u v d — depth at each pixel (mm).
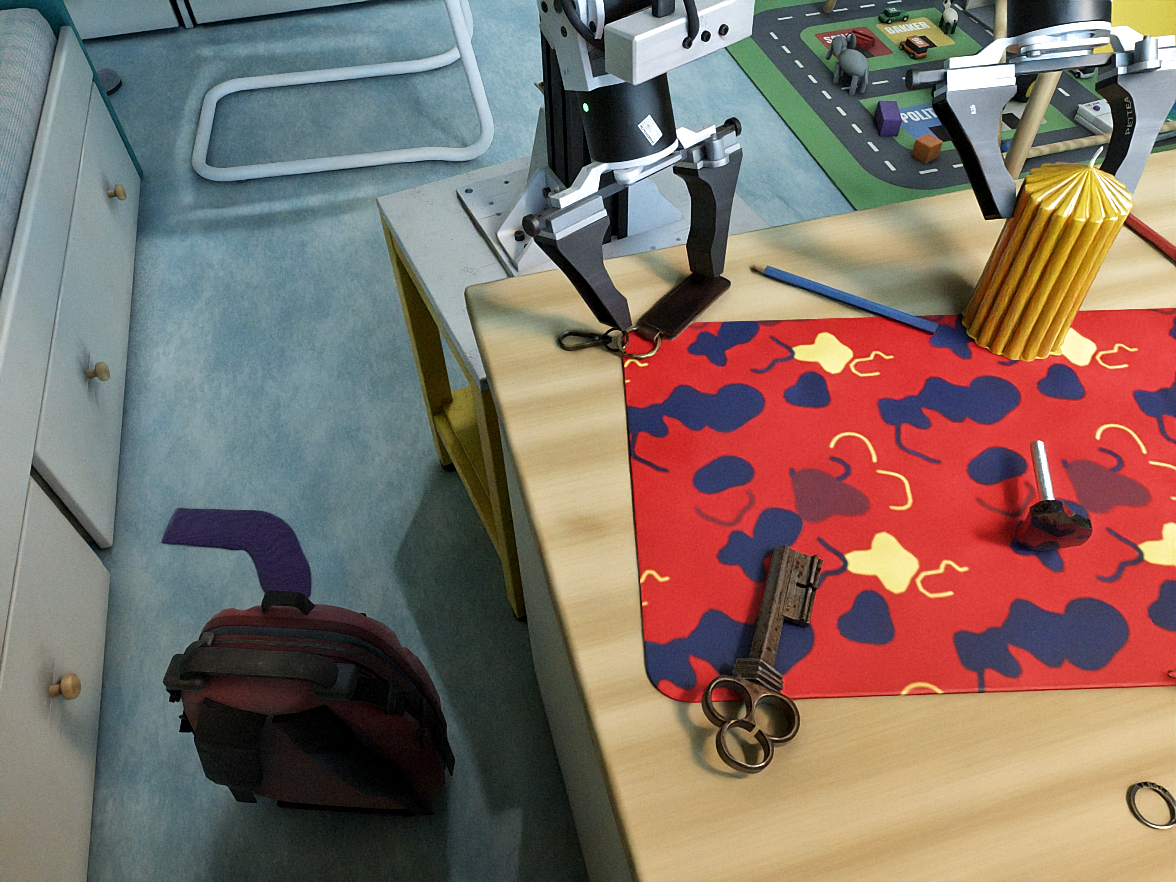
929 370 585
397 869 972
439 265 903
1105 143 1771
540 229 524
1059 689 442
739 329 612
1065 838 398
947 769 418
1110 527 503
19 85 1357
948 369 585
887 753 424
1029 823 402
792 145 1886
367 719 793
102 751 1061
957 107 529
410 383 1448
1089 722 432
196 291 1603
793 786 414
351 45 2199
